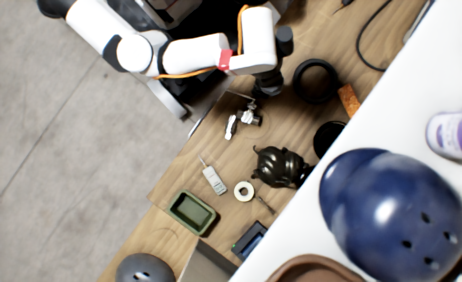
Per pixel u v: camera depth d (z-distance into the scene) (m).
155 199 1.977
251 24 1.372
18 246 2.895
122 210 2.883
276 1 2.866
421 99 1.064
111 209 2.884
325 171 1.038
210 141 1.973
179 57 1.420
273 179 1.876
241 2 1.709
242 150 1.971
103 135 2.884
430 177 0.962
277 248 1.070
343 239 0.998
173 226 2.427
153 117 2.879
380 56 1.960
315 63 1.939
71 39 2.886
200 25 2.704
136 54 1.419
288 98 1.967
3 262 2.897
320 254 1.068
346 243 0.992
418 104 1.064
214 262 1.973
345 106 1.949
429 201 0.932
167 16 2.203
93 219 2.886
